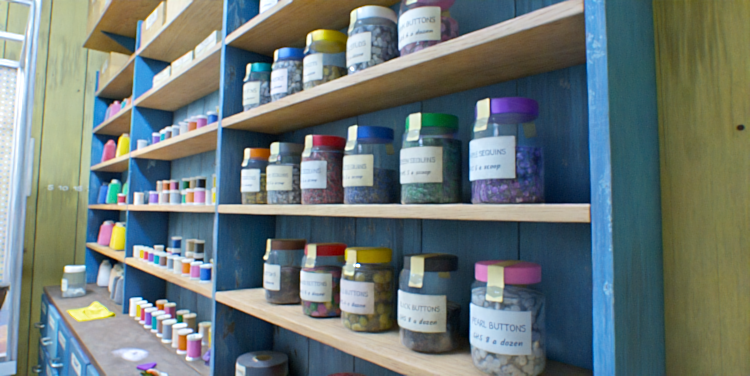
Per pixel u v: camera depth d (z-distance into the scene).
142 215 1.576
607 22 0.374
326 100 0.721
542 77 0.564
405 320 0.564
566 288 0.525
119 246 1.746
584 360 0.504
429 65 0.541
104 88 2.034
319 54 0.759
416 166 0.567
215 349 0.932
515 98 0.485
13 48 2.164
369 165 0.653
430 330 0.545
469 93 0.649
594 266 0.367
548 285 0.542
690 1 0.454
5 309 1.561
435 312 0.547
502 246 0.593
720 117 0.430
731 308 0.414
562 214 0.391
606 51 0.370
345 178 0.676
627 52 0.407
